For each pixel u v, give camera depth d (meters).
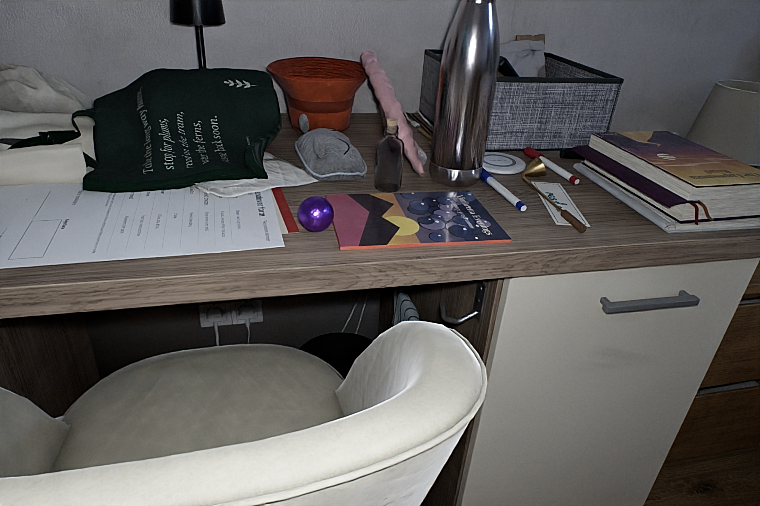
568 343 0.759
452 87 0.726
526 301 0.701
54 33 0.947
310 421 0.772
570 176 0.842
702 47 1.264
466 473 0.858
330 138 0.826
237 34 1.017
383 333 0.670
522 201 0.767
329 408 0.798
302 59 1.042
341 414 0.793
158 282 0.542
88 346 1.145
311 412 0.787
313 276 0.581
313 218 0.620
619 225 0.716
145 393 0.799
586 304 0.730
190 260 0.571
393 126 0.729
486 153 0.921
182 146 0.791
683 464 1.349
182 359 0.871
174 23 0.984
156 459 0.322
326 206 0.626
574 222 0.691
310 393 0.821
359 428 0.351
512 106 0.921
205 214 0.662
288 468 0.321
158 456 0.706
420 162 0.794
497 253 0.627
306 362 0.888
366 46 1.083
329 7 1.032
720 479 1.316
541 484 0.916
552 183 0.835
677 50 1.253
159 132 0.780
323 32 1.051
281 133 0.974
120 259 0.559
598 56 1.213
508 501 0.917
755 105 1.155
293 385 0.833
